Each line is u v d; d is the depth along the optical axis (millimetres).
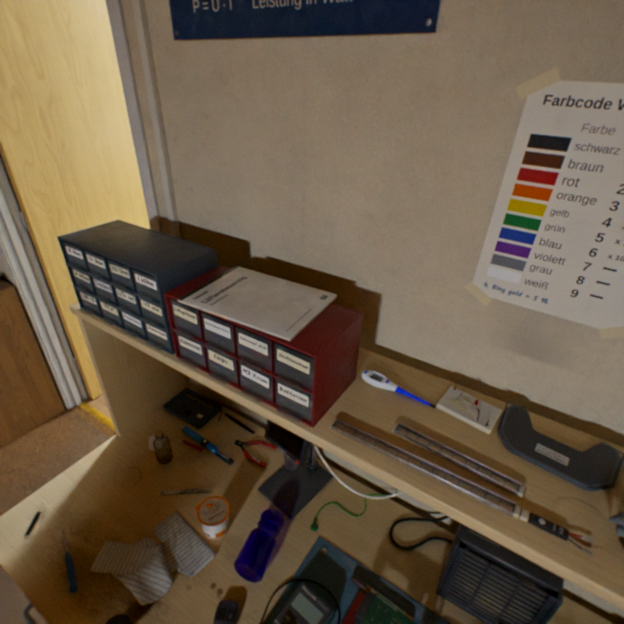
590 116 466
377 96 592
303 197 743
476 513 477
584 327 569
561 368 613
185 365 708
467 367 704
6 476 1840
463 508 482
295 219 776
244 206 836
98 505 922
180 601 758
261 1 622
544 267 564
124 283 740
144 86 847
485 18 483
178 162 889
